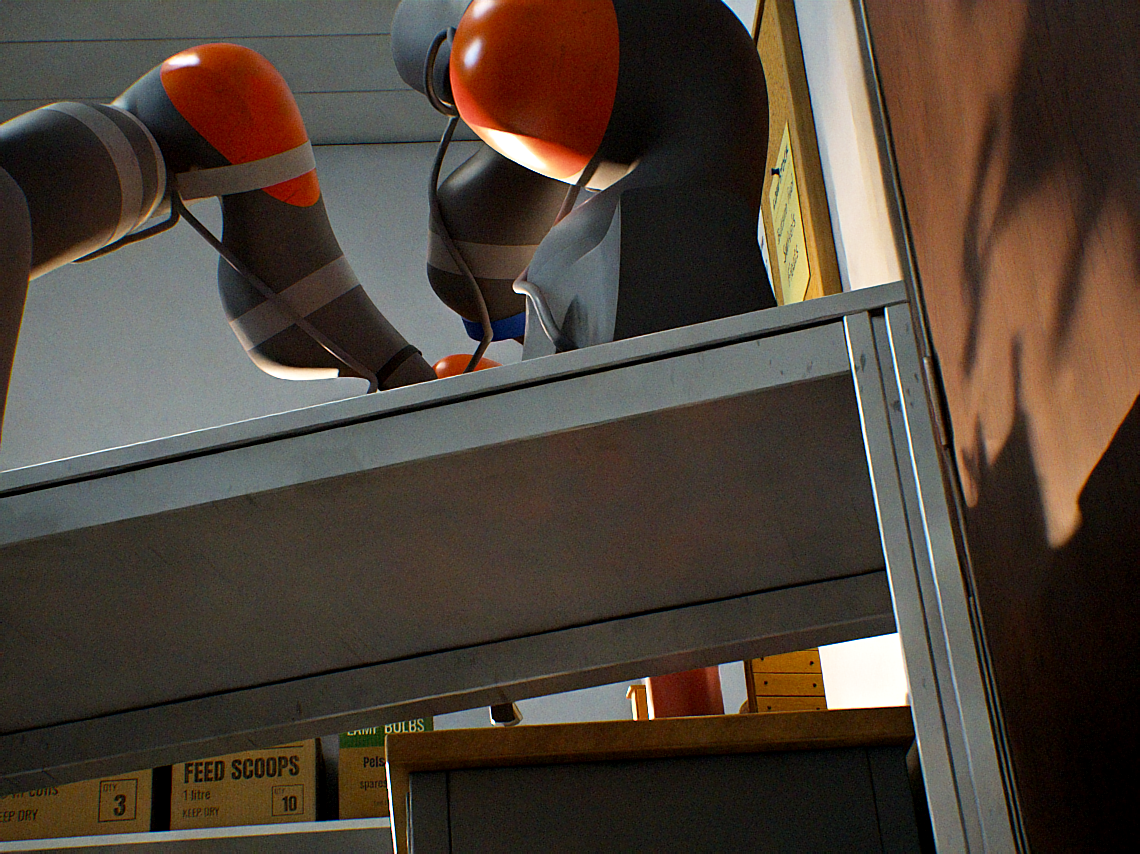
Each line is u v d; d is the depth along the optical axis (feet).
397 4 15.273
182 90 6.389
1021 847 4.400
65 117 5.922
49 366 15.435
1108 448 4.362
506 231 6.356
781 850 5.832
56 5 15.039
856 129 6.444
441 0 6.018
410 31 6.111
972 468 5.439
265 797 12.775
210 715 5.113
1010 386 5.060
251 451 4.084
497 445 3.936
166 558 4.502
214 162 6.424
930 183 5.757
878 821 5.894
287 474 4.033
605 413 3.899
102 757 5.140
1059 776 4.809
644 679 14.072
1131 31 4.133
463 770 5.918
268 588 4.666
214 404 15.319
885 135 6.249
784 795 5.917
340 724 5.068
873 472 3.676
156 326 15.659
